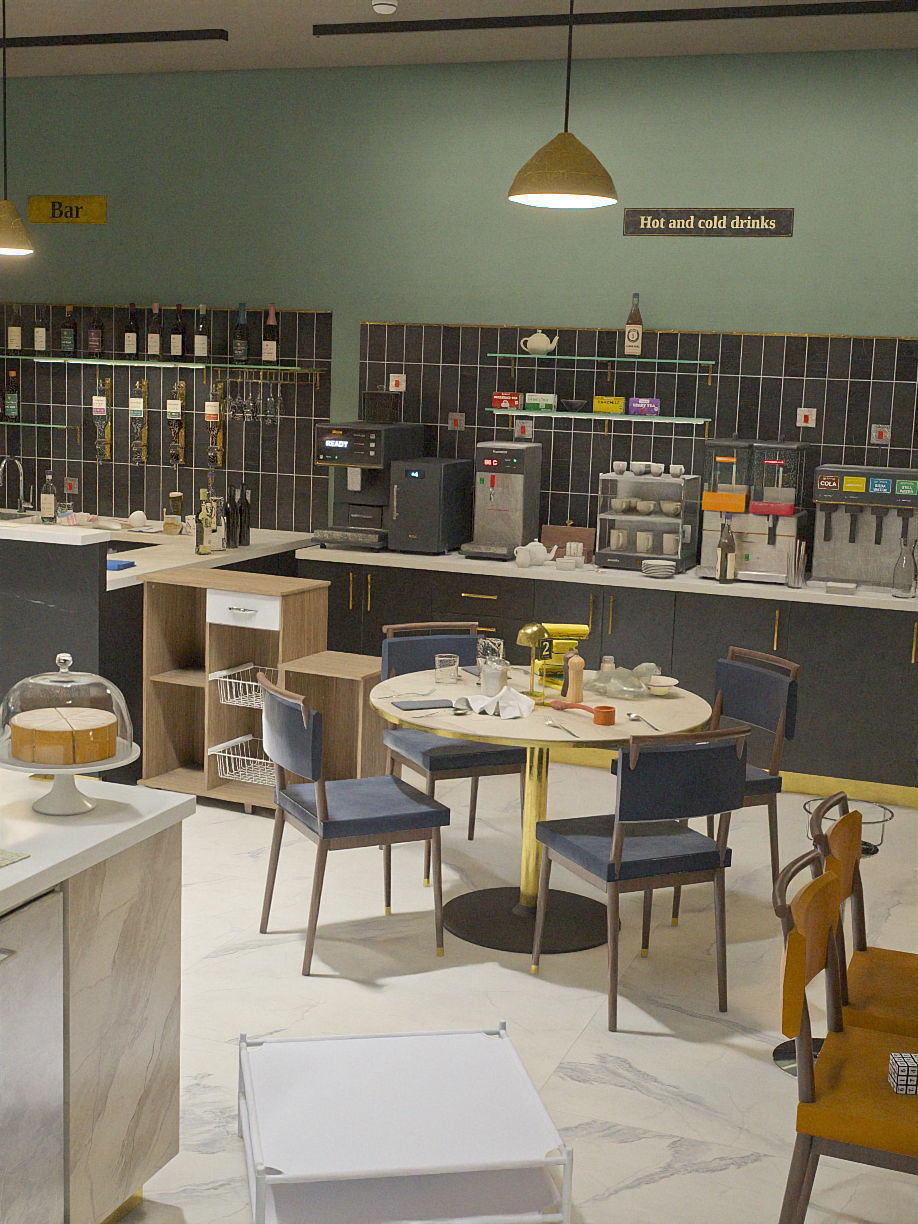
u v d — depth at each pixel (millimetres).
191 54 7645
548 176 4676
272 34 7096
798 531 6970
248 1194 3431
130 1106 3186
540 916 4685
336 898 5326
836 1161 3670
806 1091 2927
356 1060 3590
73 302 8535
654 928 5152
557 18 6478
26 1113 2843
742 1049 4257
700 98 7229
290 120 7952
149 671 6405
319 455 7491
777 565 6961
